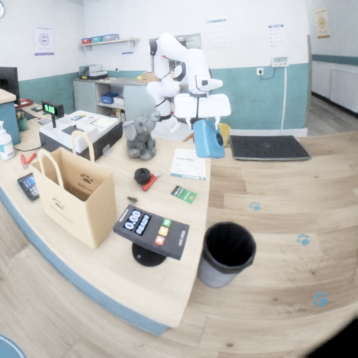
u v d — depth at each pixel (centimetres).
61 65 256.1
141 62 242.8
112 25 274.6
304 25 114.7
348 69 99.7
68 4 279.3
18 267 36.4
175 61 216.2
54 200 30.3
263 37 146.1
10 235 56.9
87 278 15.4
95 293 22.1
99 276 16.0
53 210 31.3
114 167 59.5
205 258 31.1
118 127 84.2
